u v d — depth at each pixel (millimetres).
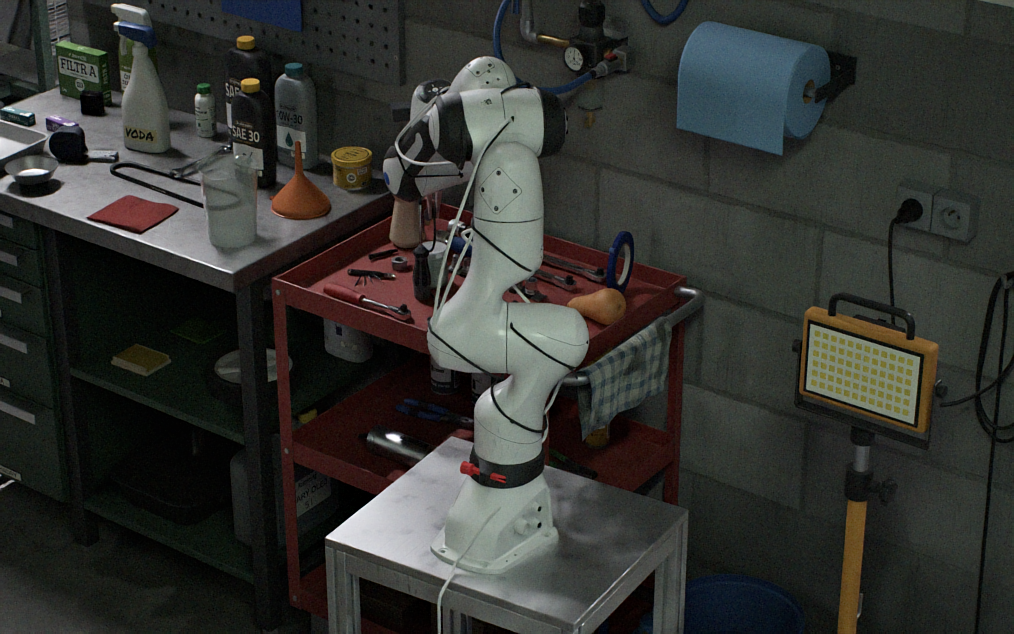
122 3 4897
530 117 3376
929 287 3895
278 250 4263
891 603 4211
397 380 4595
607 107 4190
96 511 4826
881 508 4140
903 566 4161
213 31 4750
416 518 3601
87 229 4389
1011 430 3898
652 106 4122
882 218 3900
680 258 4217
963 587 4092
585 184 4295
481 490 3484
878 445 4096
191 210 4432
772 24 3893
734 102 3755
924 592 4154
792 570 4333
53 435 4785
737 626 4398
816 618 4343
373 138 4605
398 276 4255
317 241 4355
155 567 4862
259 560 4532
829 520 4231
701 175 4113
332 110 4649
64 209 4442
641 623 3963
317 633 4527
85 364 4697
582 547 3519
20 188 4539
